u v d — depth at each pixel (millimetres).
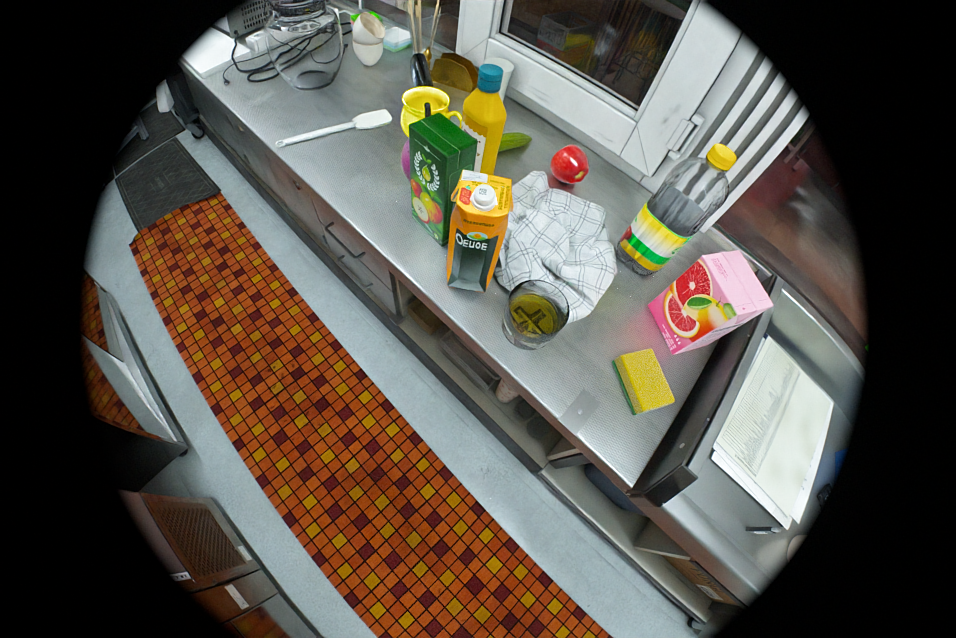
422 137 477
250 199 1594
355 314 1394
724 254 503
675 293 560
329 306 1396
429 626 954
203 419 1134
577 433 512
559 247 611
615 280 653
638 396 517
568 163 701
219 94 779
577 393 541
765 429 567
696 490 522
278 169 1149
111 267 1335
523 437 1113
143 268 1353
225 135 1462
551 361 560
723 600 869
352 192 669
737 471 528
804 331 621
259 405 1183
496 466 1203
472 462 1199
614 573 1084
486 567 1052
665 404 517
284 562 982
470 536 1089
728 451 540
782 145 524
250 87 801
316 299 1402
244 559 863
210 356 1233
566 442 1008
